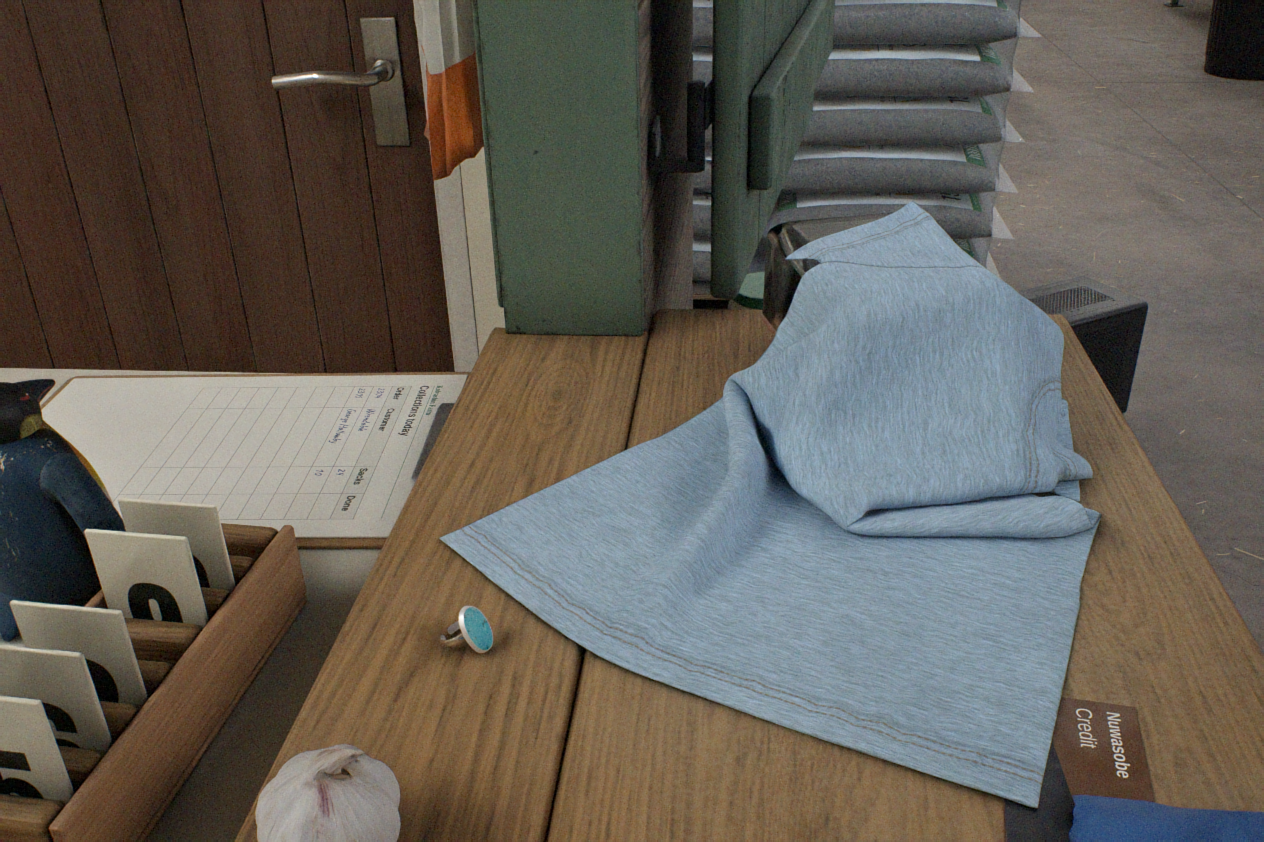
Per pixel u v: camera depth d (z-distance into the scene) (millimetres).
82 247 1501
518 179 749
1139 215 3890
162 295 1524
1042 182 4246
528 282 783
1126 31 6832
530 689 481
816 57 1083
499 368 756
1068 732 449
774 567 548
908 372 609
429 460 652
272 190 1435
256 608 548
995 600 520
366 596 541
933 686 472
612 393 720
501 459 651
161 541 503
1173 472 2427
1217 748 441
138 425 779
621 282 776
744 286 1353
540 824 418
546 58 709
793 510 591
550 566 554
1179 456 2484
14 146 1442
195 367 1573
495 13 699
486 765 443
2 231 1502
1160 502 593
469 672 491
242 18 1335
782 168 1048
